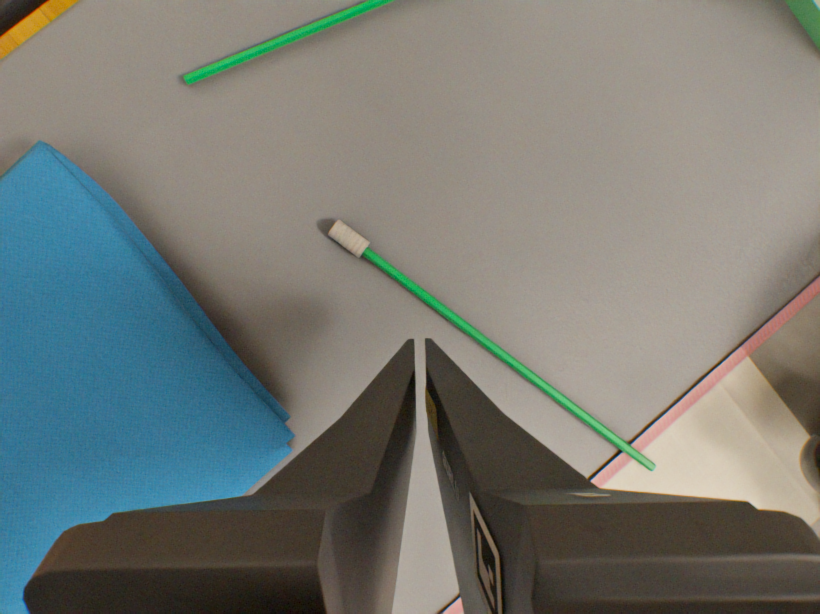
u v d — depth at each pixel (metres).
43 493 0.138
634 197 0.164
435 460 0.112
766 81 0.168
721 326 0.168
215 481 0.142
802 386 0.170
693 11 0.165
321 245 0.155
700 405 0.167
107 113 0.148
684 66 0.165
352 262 0.156
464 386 0.101
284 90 0.153
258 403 0.143
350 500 0.061
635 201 0.164
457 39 0.158
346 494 0.070
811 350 0.170
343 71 0.155
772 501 0.170
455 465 0.088
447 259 0.159
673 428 0.166
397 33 0.156
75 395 0.140
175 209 0.151
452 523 0.098
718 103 0.166
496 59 0.159
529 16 0.160
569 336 0.163
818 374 0.171
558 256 0.162
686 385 0.167
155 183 0.150
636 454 0.161
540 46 0.160
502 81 0.159
